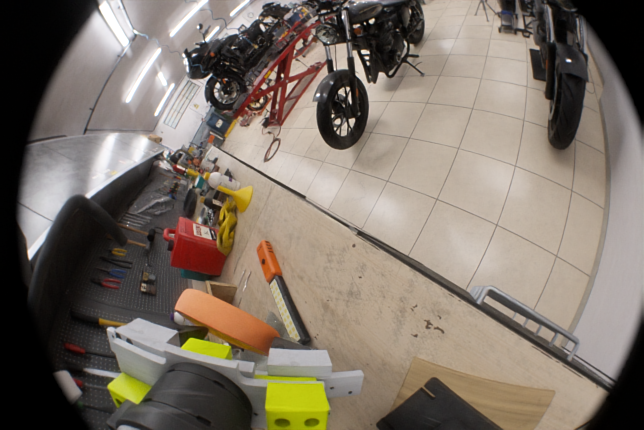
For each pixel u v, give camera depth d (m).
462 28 1.238
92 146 0.653
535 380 0.103
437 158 1.171
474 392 0.145
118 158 0.889
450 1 1.451
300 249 0.427
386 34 1.076
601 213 0.381
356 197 1.516
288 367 0.098
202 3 1.649
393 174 1.362
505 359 0.144
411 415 0.171
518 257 0.717
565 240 0.544
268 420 0.055
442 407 0.154
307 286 0.382
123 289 0.551
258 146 3.386
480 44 1.073
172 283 0.868
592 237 0.416
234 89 2.384
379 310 0.277
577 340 0.105
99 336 0.279
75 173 0.364
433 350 0.208
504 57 0.901
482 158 0.966
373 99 1.753
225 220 0.695
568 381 0.066
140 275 0.734
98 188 0.483
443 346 0.202
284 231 0.485
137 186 1.466
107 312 0.387
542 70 0.655
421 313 0.237
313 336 0.335
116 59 0.794
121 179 0.858
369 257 0.317
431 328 0.222
